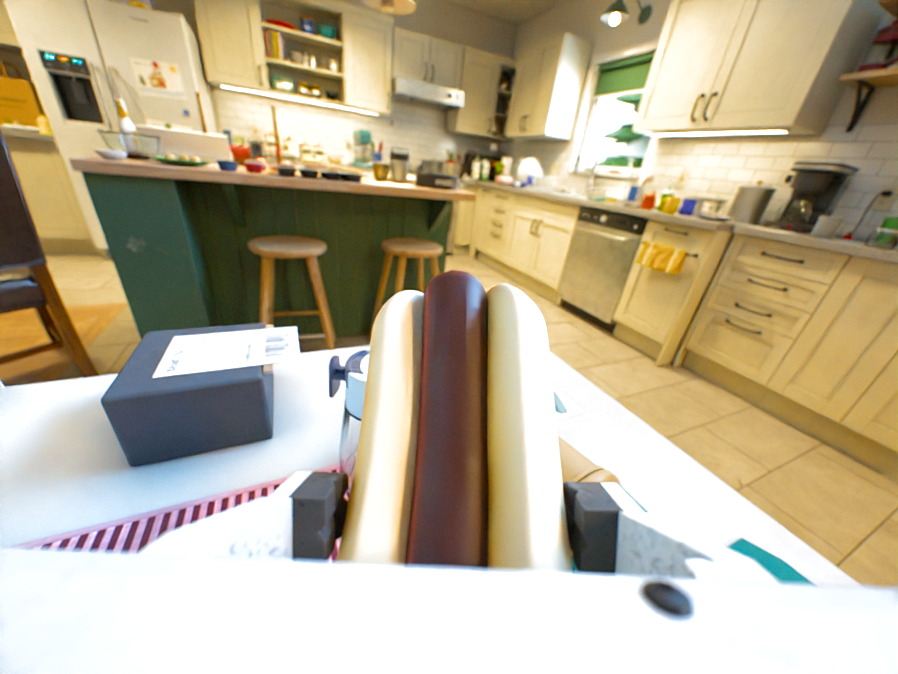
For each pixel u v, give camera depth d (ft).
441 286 0.361
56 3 6.920
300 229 5.633
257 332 1.200
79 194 8.300
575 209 8.833
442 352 0.339
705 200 6.785
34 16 6.881
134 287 4.391
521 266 11.098
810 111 5.597
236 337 1.153
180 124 8.485
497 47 13.006
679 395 6.268
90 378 1.253
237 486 0.927
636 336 7.824
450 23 12.024
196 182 4.801
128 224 4.086
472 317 0.349
